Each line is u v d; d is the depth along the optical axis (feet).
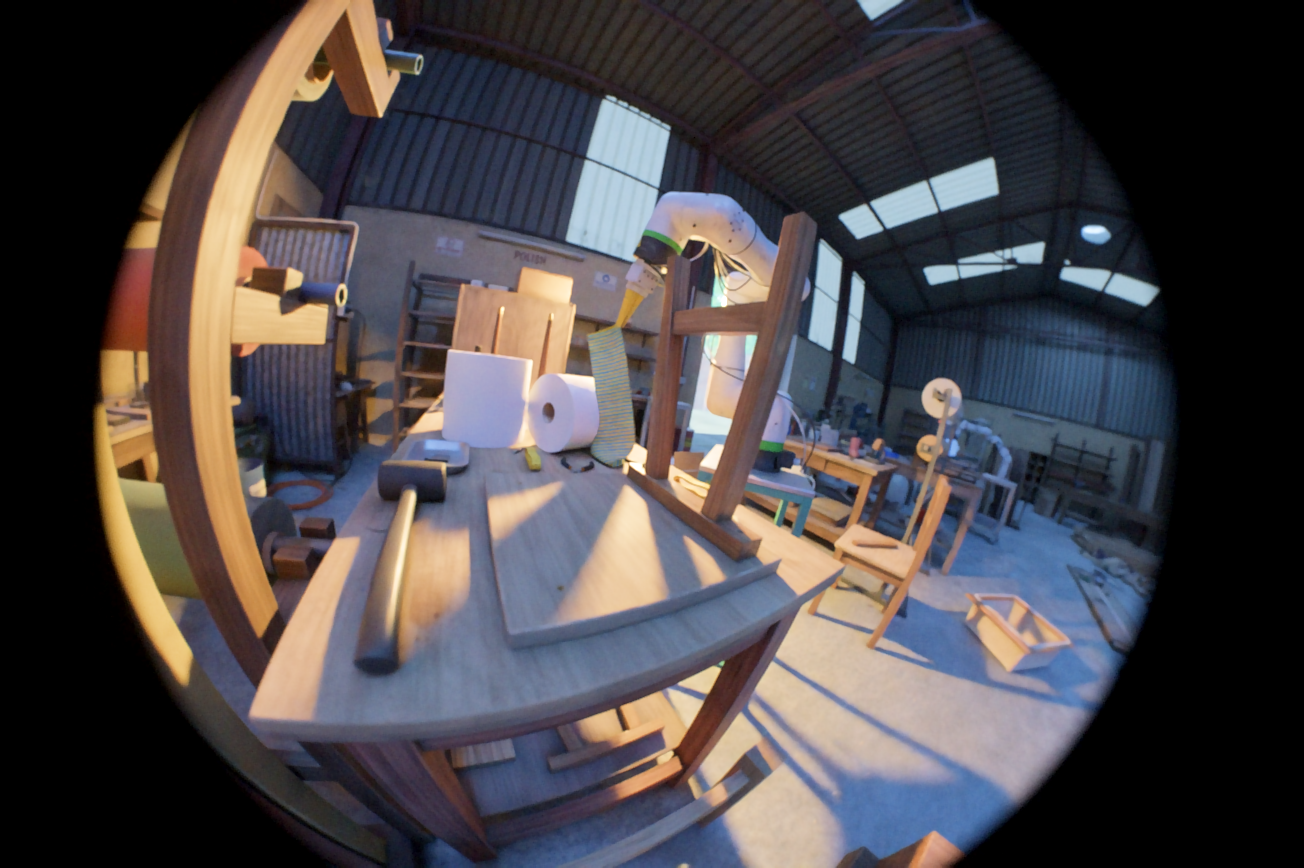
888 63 4.127
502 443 2.281
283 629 0.500
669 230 1.962
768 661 1.386
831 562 1.294
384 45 0.443
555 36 6.324
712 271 13.879
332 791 0.796
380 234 7.160
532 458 1.930
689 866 0.971
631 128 10.368
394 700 0.394
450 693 0.465
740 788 1.126
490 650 0.617
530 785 1.240
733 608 0.942
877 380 27.338
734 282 3.060
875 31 4.219
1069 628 2.404
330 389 5.031
